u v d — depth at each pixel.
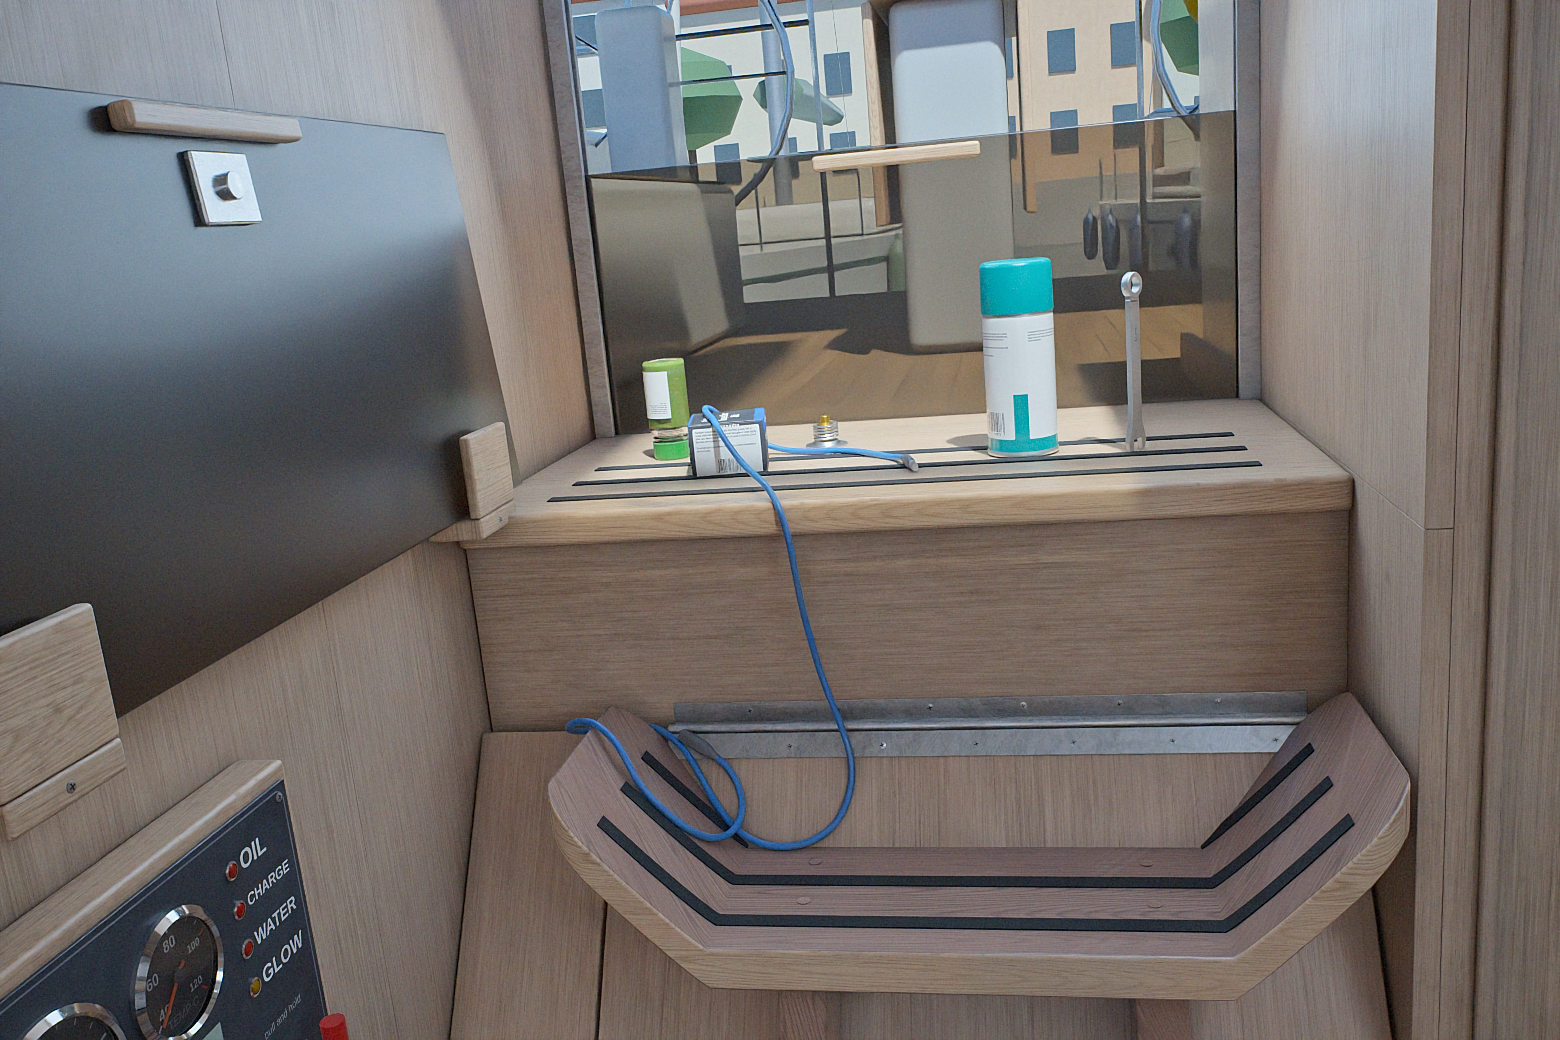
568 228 1.482
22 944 0.612
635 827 1.012
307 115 0.942
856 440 1.354
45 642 0.598
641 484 1.222
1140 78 4.355
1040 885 0.994
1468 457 0.821
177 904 0.703
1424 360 0.819
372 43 1.044
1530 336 0.799
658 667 1.163
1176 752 1.059
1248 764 1.047
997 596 1.093
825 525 1.088
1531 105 0.769
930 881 1.015
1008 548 1.082
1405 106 0.834
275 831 0.796
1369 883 0.851
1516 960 0.895
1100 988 0.903
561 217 1.461
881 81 2.573
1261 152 1.321
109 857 0.696
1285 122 1.199
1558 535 0.824
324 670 0.931
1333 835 0.887
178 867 0.705
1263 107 1.300
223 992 0.739
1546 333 0.797
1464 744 0.865
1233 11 1.322
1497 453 0.812
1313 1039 0.969
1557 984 0.894
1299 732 1.035
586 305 1.489
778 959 0.941
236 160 0.821
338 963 0.931
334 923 0.929
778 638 1.136
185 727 0.776
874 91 2.472
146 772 0.740
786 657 1.139
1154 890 0.975
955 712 1.123
